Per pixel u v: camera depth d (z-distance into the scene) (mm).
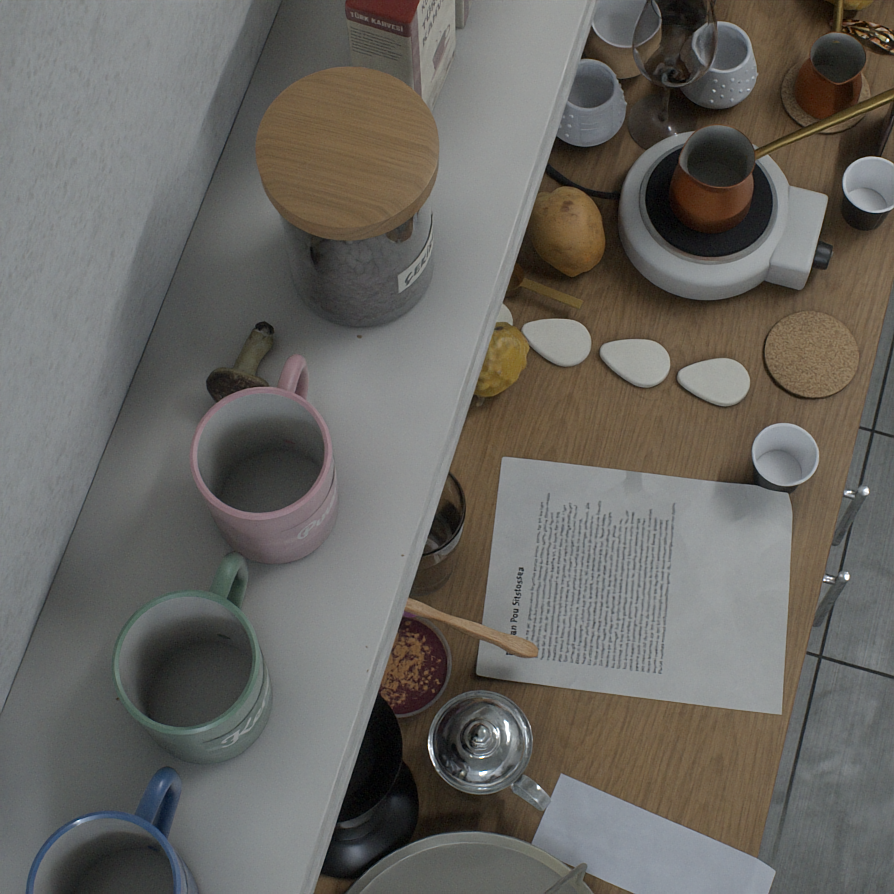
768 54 2019
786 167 1967
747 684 1762
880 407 2812
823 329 1891
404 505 1176
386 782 1476
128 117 1067
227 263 1239
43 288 1007
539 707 1754
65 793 1109
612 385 1875
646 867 1699
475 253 1241
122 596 1154
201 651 1135
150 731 1047
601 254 1895
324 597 1154
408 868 1697
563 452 1849
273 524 1084
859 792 2598
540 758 1737
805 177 1963
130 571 1160
